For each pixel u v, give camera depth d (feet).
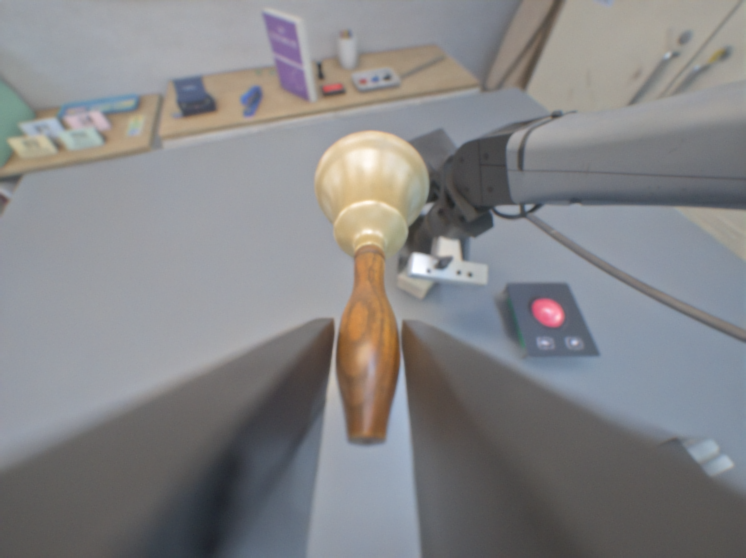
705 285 1.606
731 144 0.366
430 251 1.267
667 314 1.509
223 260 1.721
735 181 0.378
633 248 1.756
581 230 1.839
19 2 2.761
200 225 1.881
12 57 3.043
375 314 0.334
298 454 0.172
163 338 1.449
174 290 1.606
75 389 1.315
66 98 3.454
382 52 4.020
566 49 2.841
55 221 1.908
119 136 3.113
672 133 0.408
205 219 1.911
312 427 0.215
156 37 3.255
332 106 3.198
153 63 3.433
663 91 2.210
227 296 1.583
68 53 3.146
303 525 0.190
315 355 0.222
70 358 1.395
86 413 1.259
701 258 1.711
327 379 0.289
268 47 3.646
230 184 2.107
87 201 2.014
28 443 1.197
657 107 0.440
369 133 0.537
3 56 3.018
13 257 1.741
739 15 1.767
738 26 1.781
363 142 0.535
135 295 1.589
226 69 3.702
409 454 1.168
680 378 1.328
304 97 3.244
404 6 3.727
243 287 1.615
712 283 1.613
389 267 1.686
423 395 0.199
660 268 1.672
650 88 2.281
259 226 1.873
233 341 1.439
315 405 0.225
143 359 1.390
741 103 0.354
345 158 0.544
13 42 2.959
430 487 0.172
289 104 3.225
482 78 4.910
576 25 2.693
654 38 2.179
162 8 3.082
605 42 2.500
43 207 1.982
